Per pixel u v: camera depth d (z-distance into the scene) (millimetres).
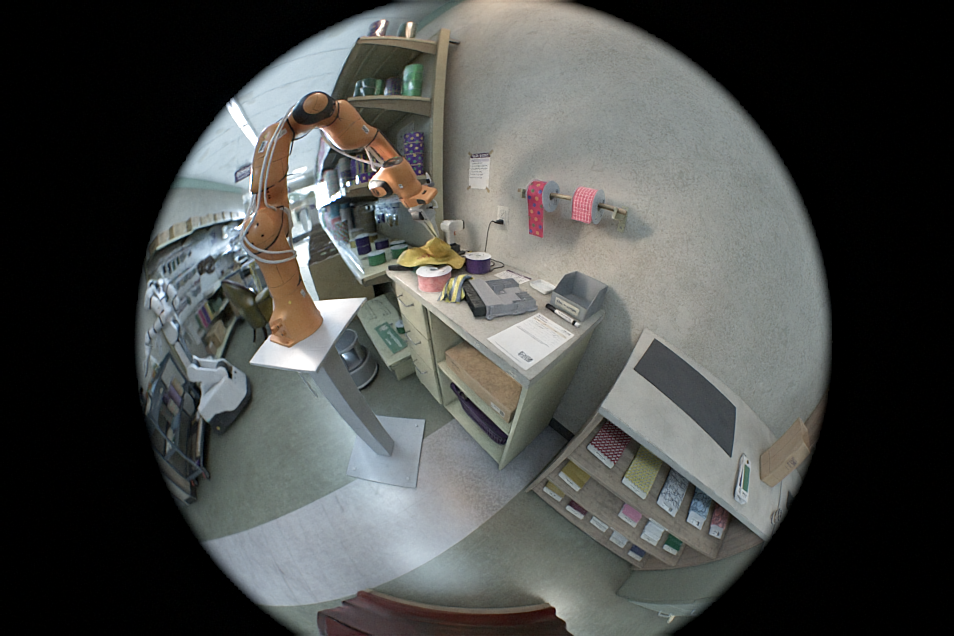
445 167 980
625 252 567
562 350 538
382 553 627
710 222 294
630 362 479
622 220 519
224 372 864
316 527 624
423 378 1310
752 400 289
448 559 660
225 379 853
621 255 583
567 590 480
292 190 5733
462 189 978
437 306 681
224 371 863
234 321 1889
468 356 947
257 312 1417
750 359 294
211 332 1258
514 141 627
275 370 1460
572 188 590
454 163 918
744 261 243
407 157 785
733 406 318
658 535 402
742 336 313
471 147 785
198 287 944
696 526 243
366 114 601
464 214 1062
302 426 1112
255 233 228
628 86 195
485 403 865
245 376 1193
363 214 1626
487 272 895
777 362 187
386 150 471
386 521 777
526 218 800
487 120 634
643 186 408
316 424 1152
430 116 666
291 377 1431
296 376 1448
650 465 477
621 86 212
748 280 250
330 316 569
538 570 605
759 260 191
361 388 1418
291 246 402
